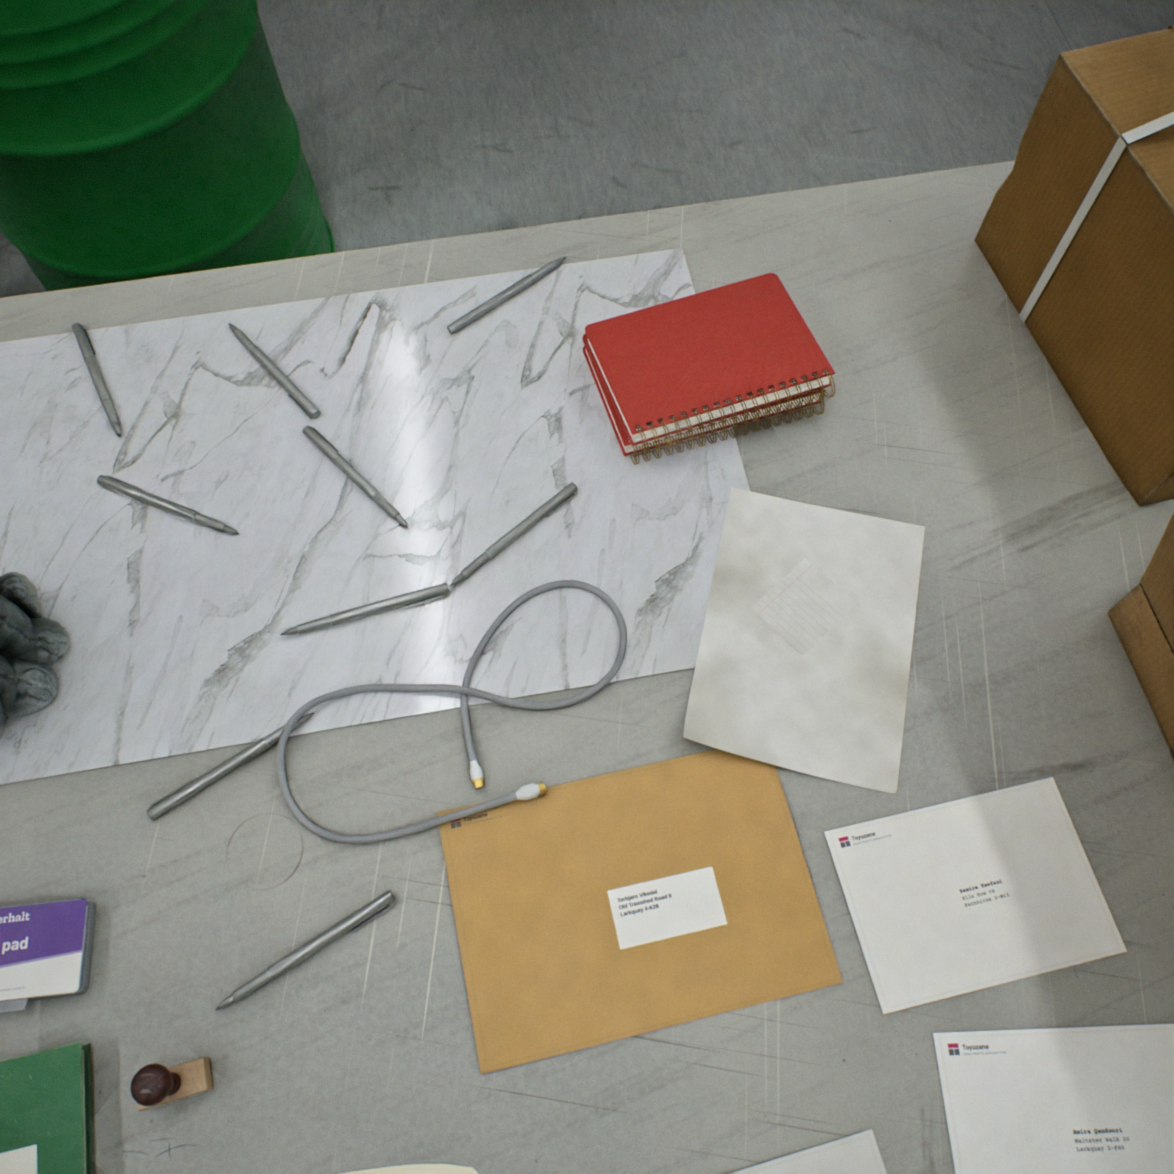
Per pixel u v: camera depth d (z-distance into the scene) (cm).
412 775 98.5
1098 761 98.9
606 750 99.5
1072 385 115.5
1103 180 101.7
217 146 173.4
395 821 96.6
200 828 96.4
